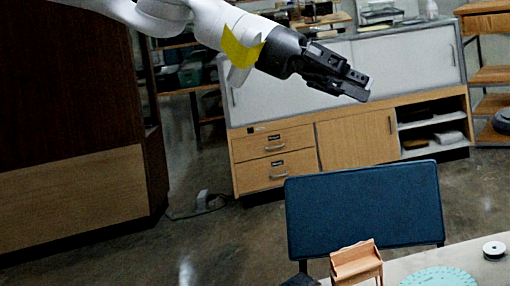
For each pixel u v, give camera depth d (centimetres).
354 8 1059.4
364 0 1024.6
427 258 109.2
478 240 113.2
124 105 321.1
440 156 354.6
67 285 281.9
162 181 348.1
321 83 81.9
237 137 323.3
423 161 137.8
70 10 313.9
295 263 260.5
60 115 315.2
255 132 325.2
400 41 343.4
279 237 288.0
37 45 311.7
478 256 107.6
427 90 346.0
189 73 487.1
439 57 349.2
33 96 312.4
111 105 319.8
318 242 138.2
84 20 315.4
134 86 321.4
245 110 324.1
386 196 137.7
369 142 339.4
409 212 137.0
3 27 308.4
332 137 334.5
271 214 316.9
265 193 332.7
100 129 319.3
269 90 326.4
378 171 138.3
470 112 370.8
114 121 320.4
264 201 332.8
